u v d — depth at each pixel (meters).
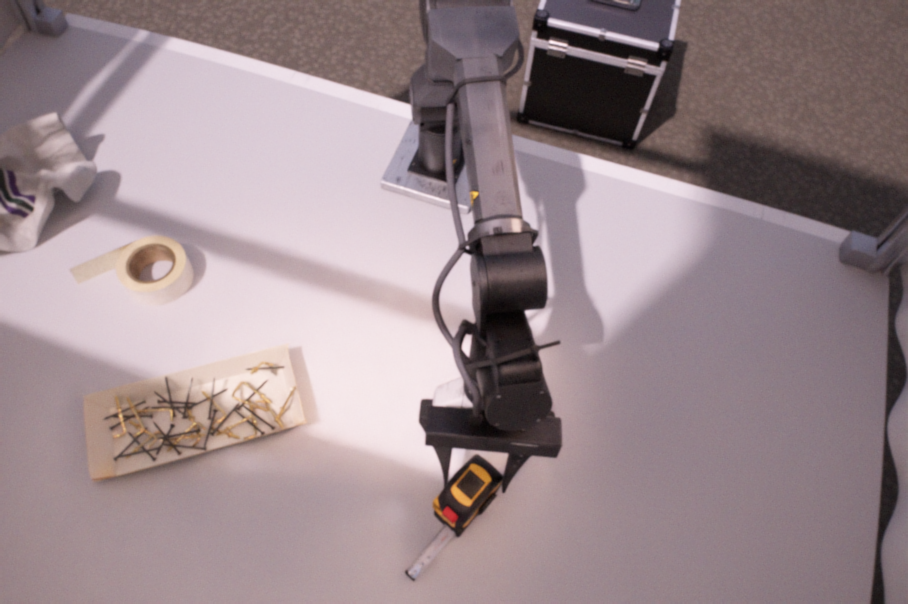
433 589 0.766
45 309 0.912
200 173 1.036
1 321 0.900
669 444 0.862
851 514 0.828
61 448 0.822
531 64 1.957
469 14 0.620
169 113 1.091
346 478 0.821
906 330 0.936
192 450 0.829
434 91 0.869
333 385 0.879
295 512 0.800
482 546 0.791
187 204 1.006
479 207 0.577
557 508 0.816
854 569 0.795
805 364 0.927
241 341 0.903
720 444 0.865
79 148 1.049
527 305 0.564
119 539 0.775
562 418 0.871
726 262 1.002
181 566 0.765
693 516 0.820
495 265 0.551
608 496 0.826
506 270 0.550
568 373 0.903
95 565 0.760
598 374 0.904
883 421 0.891
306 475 0.821
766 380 0.912
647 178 1.078
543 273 0.552
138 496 0.800
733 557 0.798
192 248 0.970
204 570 0.764
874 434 0.881
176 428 0.841
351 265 0.969
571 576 0.780
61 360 0.878
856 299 0.982
